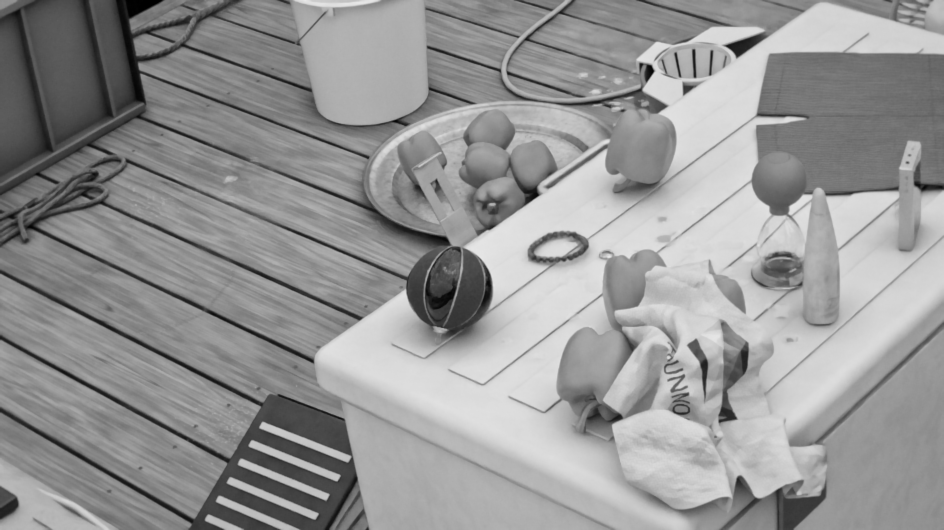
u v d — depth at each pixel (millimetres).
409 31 3799
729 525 2065
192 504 2992
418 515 2322
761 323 2242
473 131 3661
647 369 2059
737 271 2331
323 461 2835
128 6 5447
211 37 4259
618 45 4036
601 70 3955
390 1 3734
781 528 2137
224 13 4350
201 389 3228
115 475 3075
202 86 4081
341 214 3618
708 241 2383
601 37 4072
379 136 3835
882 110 2581
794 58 2720
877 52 2717
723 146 2563
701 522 2007
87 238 3645
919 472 2374
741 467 2043
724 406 2116
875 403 2224
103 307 3454
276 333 3334
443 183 2473
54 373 3307
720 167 2516
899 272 2289
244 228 3614
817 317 2213
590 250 2399
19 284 3543
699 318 2079
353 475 2805
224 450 3092
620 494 2035
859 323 2222
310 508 2801
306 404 2913
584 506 2072
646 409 2089
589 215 2457
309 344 3298
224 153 3846
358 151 3799
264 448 2880
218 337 3343
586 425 2122
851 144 2522
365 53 3777
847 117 2576
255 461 2877
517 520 2189
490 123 3664
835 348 2190
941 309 2269
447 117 3816
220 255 3557
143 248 3596
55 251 3621
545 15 4178
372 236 3547
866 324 2219
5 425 3203
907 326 2223
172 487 3030
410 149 3617
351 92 3829
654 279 2147
